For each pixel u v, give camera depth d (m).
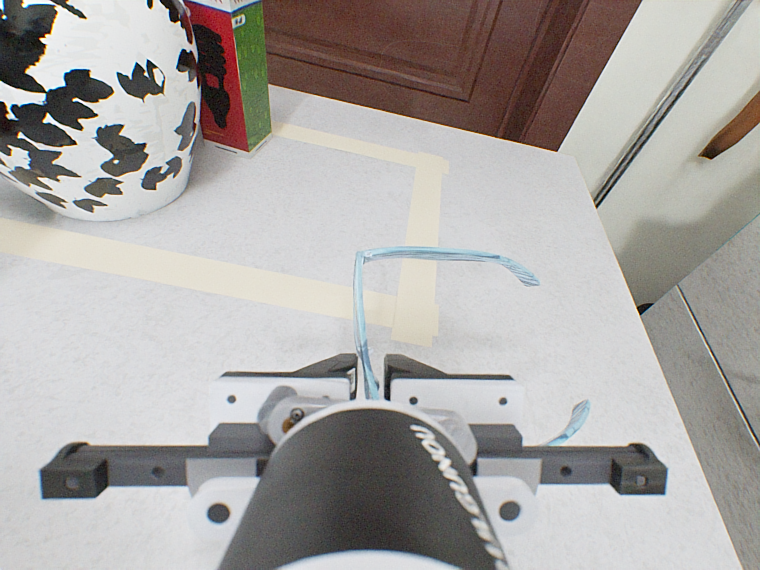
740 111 0.642
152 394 0.255
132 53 0.251
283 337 0.301
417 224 0.425
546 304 0.378
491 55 0.778
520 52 0.767
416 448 0.075
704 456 0.454
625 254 0.903
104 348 0.269
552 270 0.414
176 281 0.317
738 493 0.407
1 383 0.242
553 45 0.651
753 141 0.674
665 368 0.541
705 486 0.282
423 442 0.078
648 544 0.248
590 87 0.636
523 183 0.527
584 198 0.530
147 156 0.304
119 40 0.242
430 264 0.386
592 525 0.250
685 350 0.515
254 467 0.102
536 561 0.231
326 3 0.747
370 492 0.059
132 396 0.251
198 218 0.370
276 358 0.288
